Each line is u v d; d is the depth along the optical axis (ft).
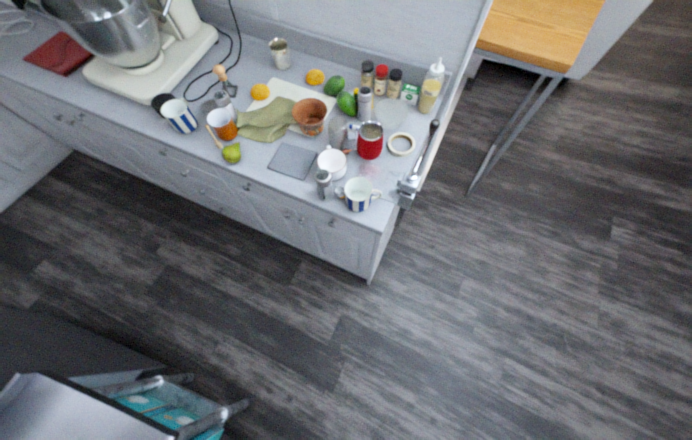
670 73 7.806
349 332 5.373
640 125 7.175
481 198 6.480
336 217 3.412
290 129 3.597
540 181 6.622
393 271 5.832
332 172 3.030
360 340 5.313
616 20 6.304
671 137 7.002
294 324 5.456
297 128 3.601
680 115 7.250
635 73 7.862
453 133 7.267
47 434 2.620
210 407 4.062
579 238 6.041
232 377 5.128
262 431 4.803
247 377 5.120
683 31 8.394
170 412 3.802
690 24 8.487
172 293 5.767
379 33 3.481
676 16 8.647
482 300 5.563
